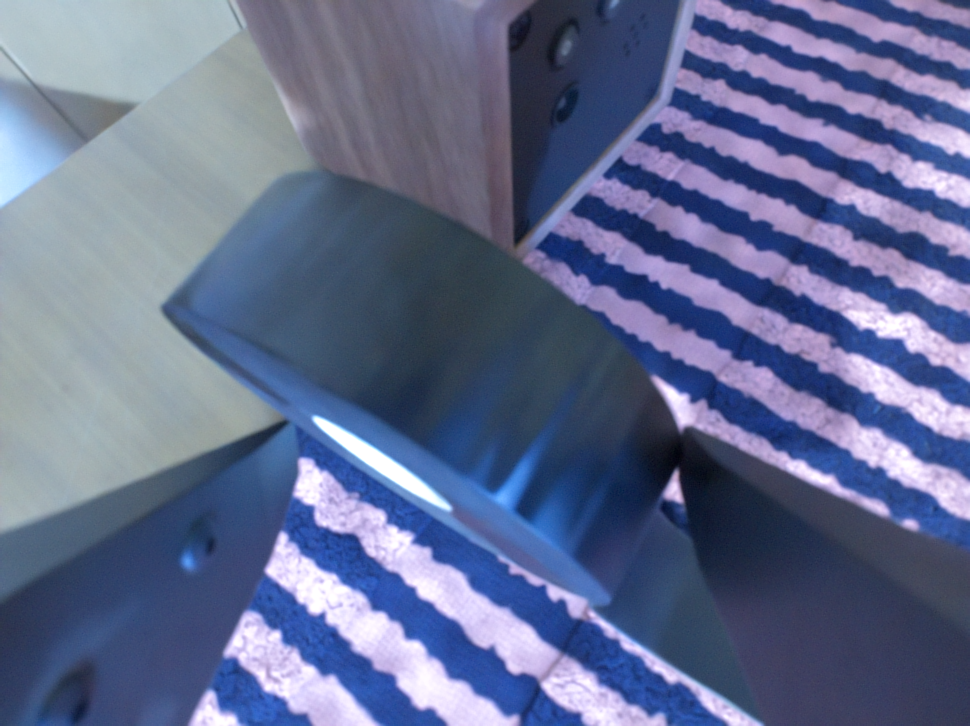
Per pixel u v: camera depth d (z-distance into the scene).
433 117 0.122
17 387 0.168
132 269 0.181
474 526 0.107
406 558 0.140
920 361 0.153
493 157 0.122
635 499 0.083
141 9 0.465
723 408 0.151
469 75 0.104
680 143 0.183
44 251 0.185
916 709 0.053
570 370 0.074
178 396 0.164
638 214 0.174
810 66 0.193
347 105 0.144
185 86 0.209
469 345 0.070
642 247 0.170
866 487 0.141
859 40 0.196
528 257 0.170
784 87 0.190
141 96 0.503
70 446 0.160
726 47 0.198
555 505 0.072
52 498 0.155
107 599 0.063
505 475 0.069
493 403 0.069
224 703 0.131
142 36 0.476
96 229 0.187
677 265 0.167
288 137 0.198
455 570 0.138
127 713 0.067
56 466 0.158
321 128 0.165
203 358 0.168
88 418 0.163
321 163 0.185
